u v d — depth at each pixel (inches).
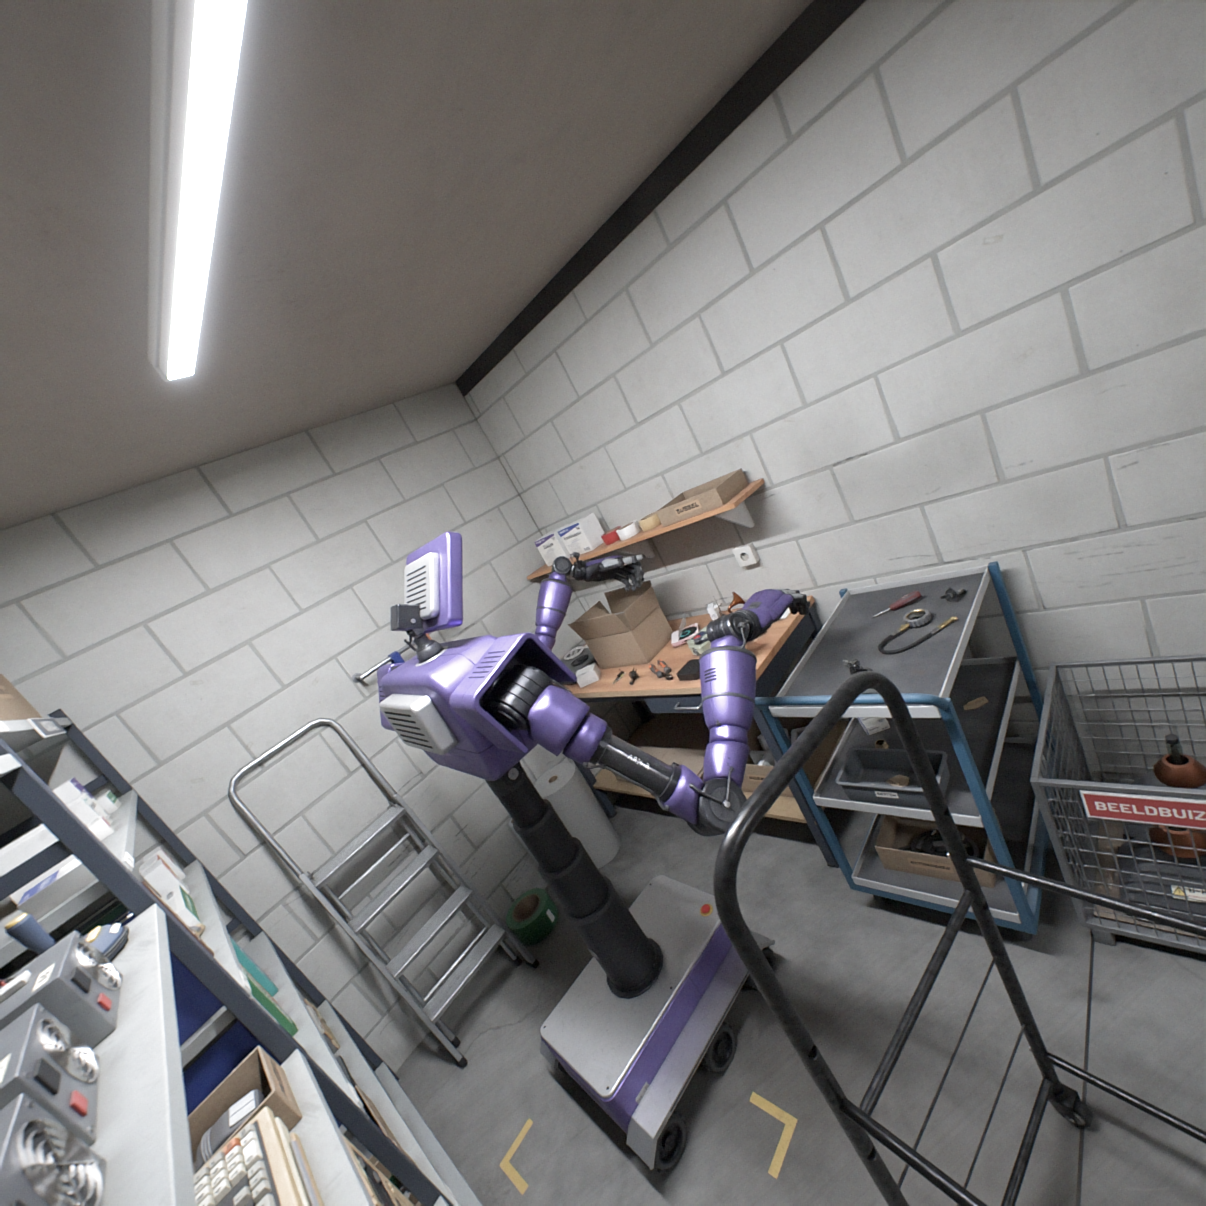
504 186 53.89
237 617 81.47
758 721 74.37
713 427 81.52
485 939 90.29
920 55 49.50
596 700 98.13
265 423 79.03
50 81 25.67
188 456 75.64
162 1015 21.98
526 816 60.64
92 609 71.15
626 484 97.84
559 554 108.49
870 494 72.73
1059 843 54.01
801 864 84.43
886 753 63.91
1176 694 63.65
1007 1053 53.20
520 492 117.30
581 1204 59.47
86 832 33.41
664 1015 62.57
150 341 46.94
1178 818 45.81
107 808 59.35
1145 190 45.82
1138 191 46.07
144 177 32.79
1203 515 54.23
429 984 92.42
